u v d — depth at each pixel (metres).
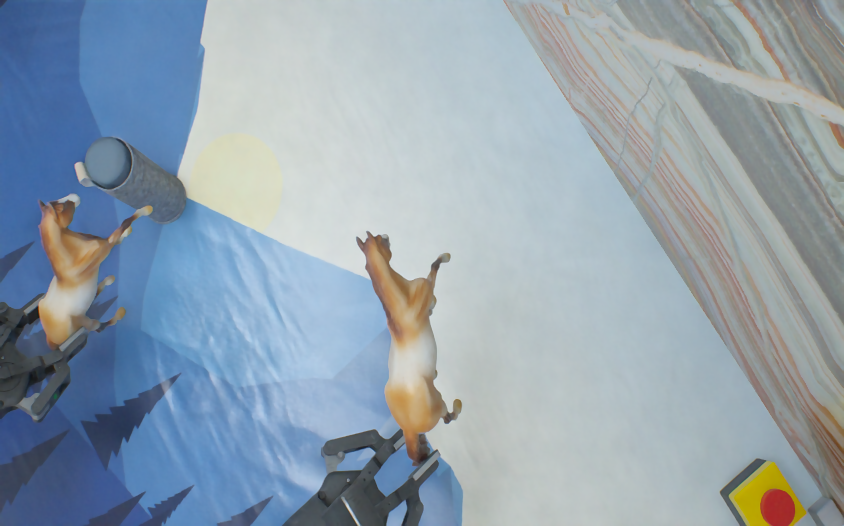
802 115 0.578
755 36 0.579
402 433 0.753
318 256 1.026
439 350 1.003
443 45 1.060
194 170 1.048
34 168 1.057
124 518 0.989
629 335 0.997
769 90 0.600
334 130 1.049
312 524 0.674
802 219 0.657
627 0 0.734
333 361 1.006
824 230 0.635
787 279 0.740
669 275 1.006
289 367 1.008
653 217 0.980
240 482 0.990
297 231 1.032
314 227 1.032
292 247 1.029
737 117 0.665
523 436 0.985
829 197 0.603
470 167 1.035
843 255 0.629
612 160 1.005
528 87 1.047
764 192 0.691
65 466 1.001
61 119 1.065
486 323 1.006
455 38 1.060
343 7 1.072
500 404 0.991
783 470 0.968
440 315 1.010
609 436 0.981
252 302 1.021
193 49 1.072
